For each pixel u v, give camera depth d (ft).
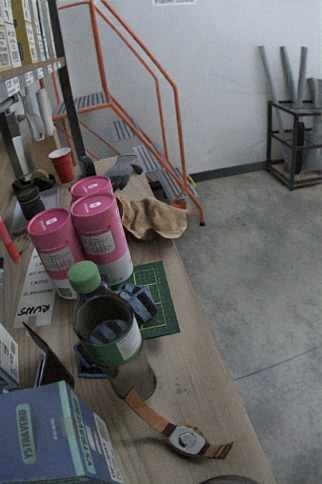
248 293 5.517
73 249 1.684
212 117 7.804
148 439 1.143
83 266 0.871
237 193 8.283
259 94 7.626
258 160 9.017
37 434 0.741
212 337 1.552
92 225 1.617
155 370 1.431
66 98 2.970
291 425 3.468
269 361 4.369
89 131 7.214
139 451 1.096
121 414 1.250
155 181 8.618
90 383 1.390
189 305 1.739
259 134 8.451
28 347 1.577
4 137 3.008
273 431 3.454
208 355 1.469
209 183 8.864
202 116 7.723
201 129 7.962
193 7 5.681
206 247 6.651
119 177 3.022
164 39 6.136
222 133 8.179
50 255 1.614
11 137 3.039
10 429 0.745
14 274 2.098
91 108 4.949
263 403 3.831
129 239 2.278
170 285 1.876
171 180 7.481
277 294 5.405
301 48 6.156
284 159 8.829
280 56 6.948
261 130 8.380
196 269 6.159
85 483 0.739
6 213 2.865
